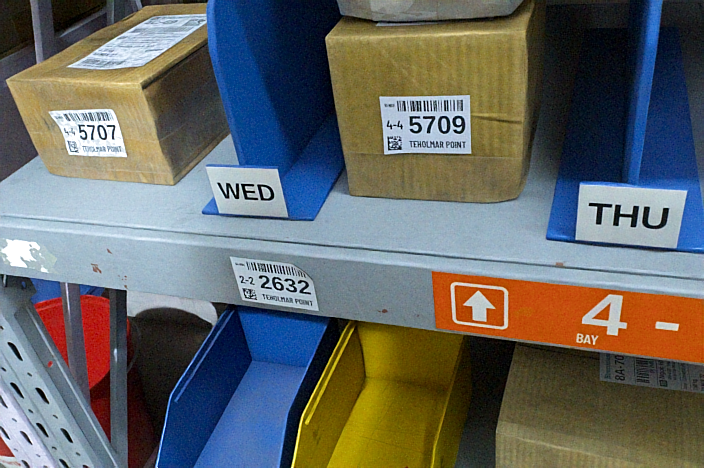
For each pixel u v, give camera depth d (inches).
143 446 43.07
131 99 19.07
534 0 16.25
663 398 24.95
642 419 24.28
